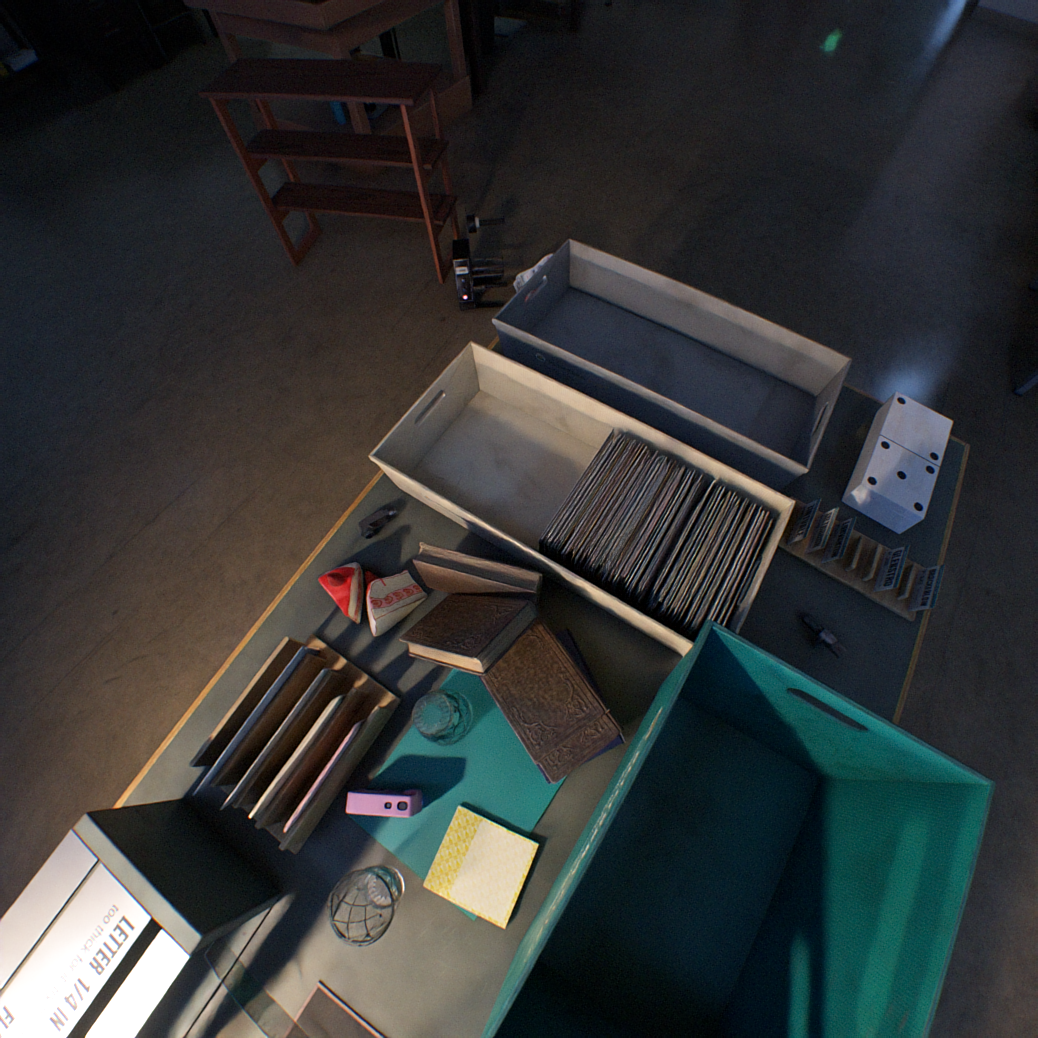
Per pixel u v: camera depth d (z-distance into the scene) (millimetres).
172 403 1994
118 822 543
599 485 790
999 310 2213
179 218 2555
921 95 3156
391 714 734
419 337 2115
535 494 887
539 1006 507
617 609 739
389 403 1968
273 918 624
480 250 2354
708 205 2513
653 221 2448
